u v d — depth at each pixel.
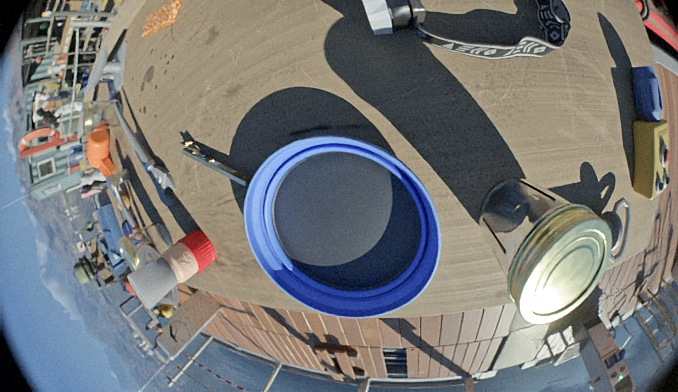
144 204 0.322
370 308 0.200
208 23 0.169
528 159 0.138
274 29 0.158
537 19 0.089
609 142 0.097
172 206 0.282
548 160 0.131
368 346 1.429
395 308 0.178
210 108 0.203
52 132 0.631
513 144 0.139
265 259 0.215
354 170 0.180
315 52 0.158
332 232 0.201
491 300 0.186
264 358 2.073
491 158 0.149
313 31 0.152
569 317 0.888
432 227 0.162
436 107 0.149
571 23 0.075
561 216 0.068
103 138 0.291
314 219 0.203
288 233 0.219
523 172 0.143
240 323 1.873
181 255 0.224
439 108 0.149
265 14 0.154
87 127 0.187
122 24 0.181
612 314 0.700
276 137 0.193
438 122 0.153
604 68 0.074
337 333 1.457
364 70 0.154
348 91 0.163
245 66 0.177
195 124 0.216
